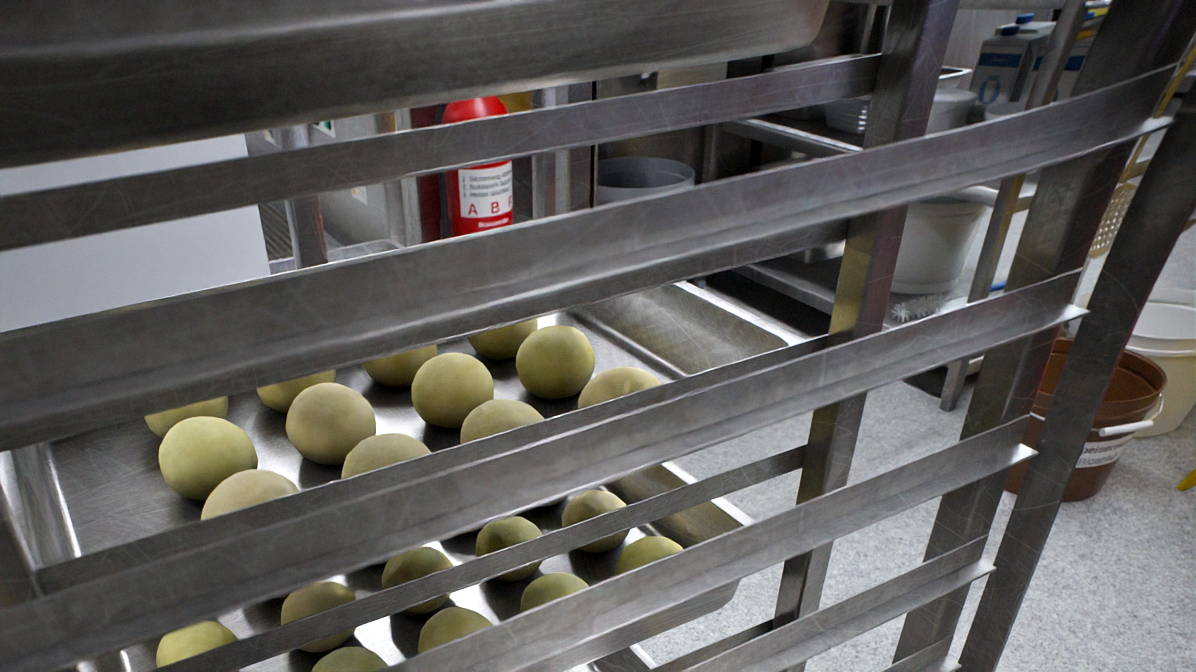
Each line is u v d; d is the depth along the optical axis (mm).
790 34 514
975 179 386
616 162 2307
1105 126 423
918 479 502
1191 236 2749
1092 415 500
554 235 313
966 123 2047
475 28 430
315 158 406
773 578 1576
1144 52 414
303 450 651
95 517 625
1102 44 424
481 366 690
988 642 610
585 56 465
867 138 542
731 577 448
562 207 862
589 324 849
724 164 2494
